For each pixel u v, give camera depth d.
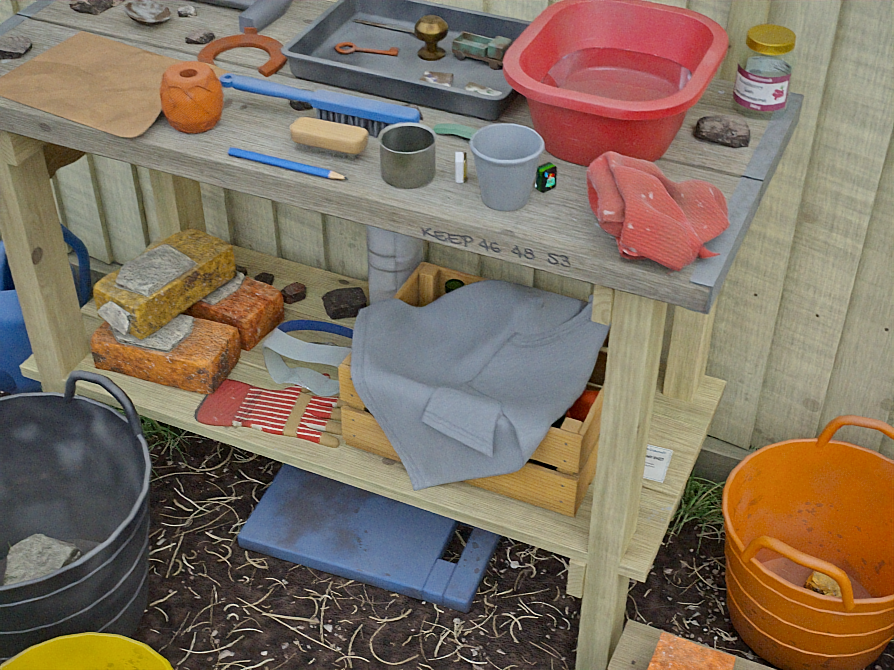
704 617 2.011
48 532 2.117
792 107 1.666
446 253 2.189
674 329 1.917
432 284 1.981
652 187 1.396
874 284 1.882
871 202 1.795
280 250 2.359
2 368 2.354
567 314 1.895
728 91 1.700
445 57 1.767
